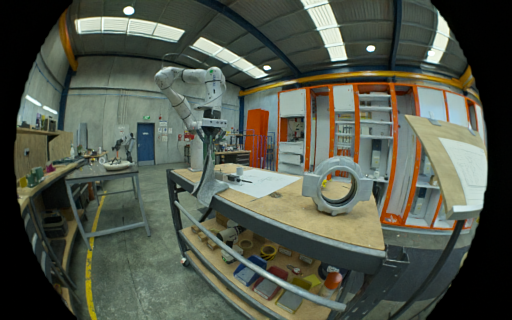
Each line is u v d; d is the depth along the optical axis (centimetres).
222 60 624.0
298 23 339.3
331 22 291.2
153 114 557.5
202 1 219.8
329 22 296.1
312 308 35.8
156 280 74.0
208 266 66.3
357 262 19.3
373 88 153.0
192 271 95.8
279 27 376.8
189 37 423.2
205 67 699.3
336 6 215.3
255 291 48.5
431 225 73.7
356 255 19.8
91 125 333.6
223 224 109.7
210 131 54.7
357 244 21.5
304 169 226.2
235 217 44.2
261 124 451.6
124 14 173.2
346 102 170.8
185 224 173.2
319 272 57.4
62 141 100.5
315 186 36.9
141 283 64.5
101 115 364.6
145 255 98.4
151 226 151.1
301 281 48.5
